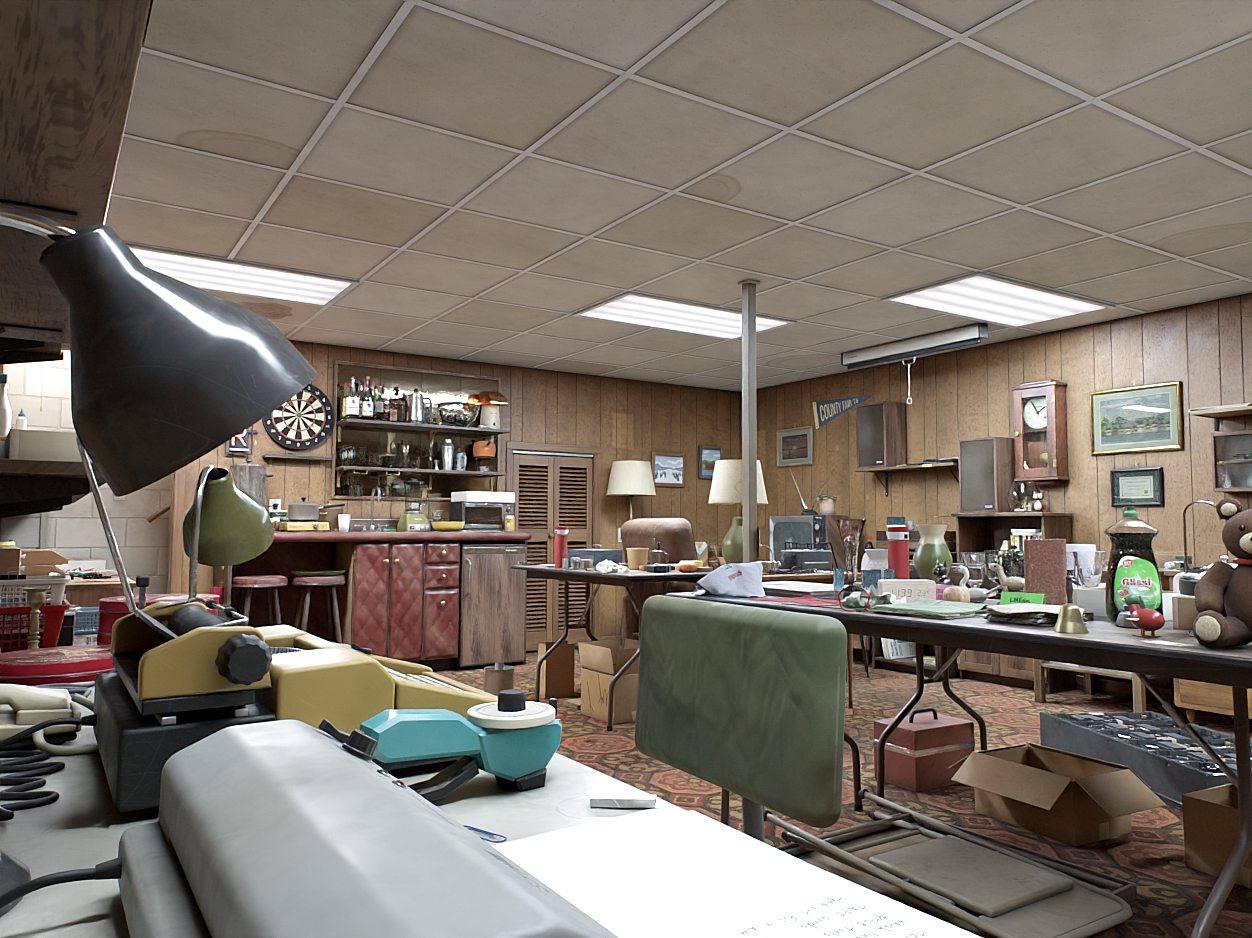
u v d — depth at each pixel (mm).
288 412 5829
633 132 2801
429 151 2951
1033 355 5685
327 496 5979
